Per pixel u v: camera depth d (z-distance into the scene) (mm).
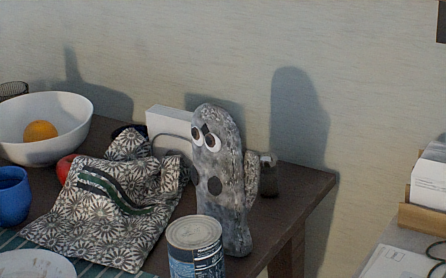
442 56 1322
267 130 1597
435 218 1313
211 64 1598
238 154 1222
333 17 1399
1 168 1452
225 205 1272
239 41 1534
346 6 1375
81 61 1799
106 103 1818
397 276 1229
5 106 1700
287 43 1476
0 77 1984
